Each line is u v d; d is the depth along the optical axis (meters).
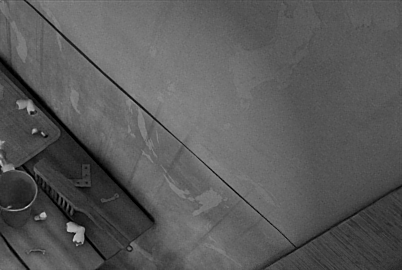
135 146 0.950
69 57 0.957
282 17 0.521
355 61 0.483
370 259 0.600
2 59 1.254
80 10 0.829
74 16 0.855
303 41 0.517
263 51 0.567
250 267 0.866
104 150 1.075
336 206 0.616
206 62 0.655
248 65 0.598
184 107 0.751
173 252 1.092
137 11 0.709
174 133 0.815
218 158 0.756
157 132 0.856
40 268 1.018
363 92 0.496
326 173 0.597
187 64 0.688
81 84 0.982
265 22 0.542
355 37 0.469
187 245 1.016
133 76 0.815
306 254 0.695
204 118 0.727
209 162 0.782
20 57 1.152
